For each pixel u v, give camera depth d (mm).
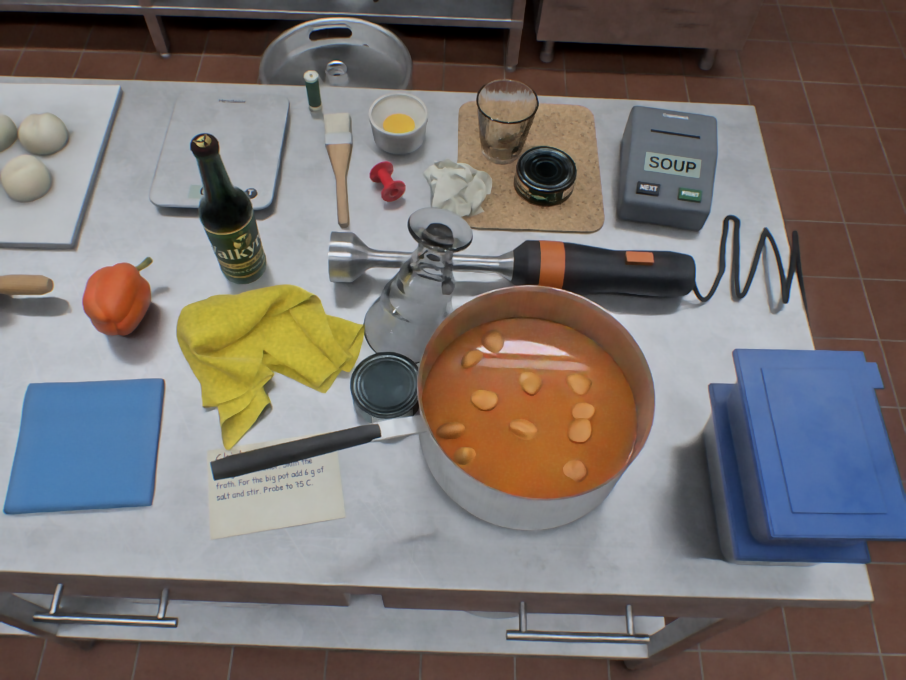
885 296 2105
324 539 829
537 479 794
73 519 832
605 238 1044
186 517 837
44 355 931
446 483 808
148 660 1592
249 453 710
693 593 811
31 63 2469
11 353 931
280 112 1120
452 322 832
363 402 879
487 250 1028
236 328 920
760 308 994
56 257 1003
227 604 1399
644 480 873
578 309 850
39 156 1074
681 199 1022
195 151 801
